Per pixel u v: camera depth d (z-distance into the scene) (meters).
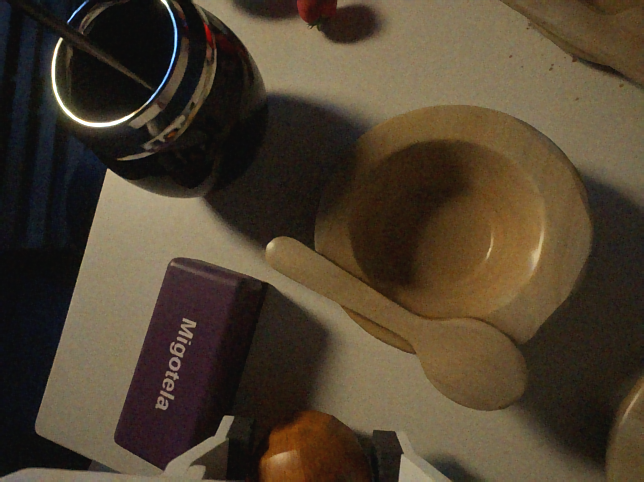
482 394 0.122
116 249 0.221
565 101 0.159
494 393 0.122
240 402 0.184
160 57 0.187
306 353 0.178
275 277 0.188
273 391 0.180
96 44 0.141
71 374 0.217
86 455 0.207
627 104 0.153
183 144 0.137
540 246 0.129
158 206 0.216
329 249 0.150
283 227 0.190
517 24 0.170
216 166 0.153
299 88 0.199
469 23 0.176
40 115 1.186
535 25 0.159
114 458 0.201
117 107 0.184
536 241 0.131
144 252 0.214
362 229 0.156
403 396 0.162
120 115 0.187
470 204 0.159
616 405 0.140
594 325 0.145
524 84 0.165
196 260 0.178
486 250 0.154
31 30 1.215
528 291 0.127
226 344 0.156
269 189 0.196
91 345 0.216
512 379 0.121
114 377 0.208
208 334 0.157
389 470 0.131
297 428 0.136
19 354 1.198
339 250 0.148
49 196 1.100
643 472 0.126
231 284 0.158
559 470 0.142
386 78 0.185
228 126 0.143
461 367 0.125
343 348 0.173
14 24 1.265
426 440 0.157
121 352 0.209
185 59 0.125
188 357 0.159
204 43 0.128
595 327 0.145
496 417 0.150
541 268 0.127
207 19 0.135
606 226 0.149
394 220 0.167
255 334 0.187
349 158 0.152
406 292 0.151
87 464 1.064
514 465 0.147
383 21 0.190
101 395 0.209
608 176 0.151
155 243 0.213
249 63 0.152
